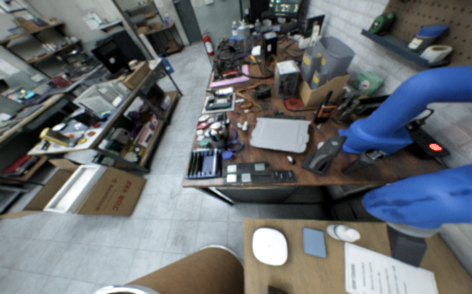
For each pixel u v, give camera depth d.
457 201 0.175
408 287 0.386
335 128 0.552
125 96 1.579
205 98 0.912
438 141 0.422
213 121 0.739
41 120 2.135
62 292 1.202
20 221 1.796
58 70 2.864
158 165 1.857
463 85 0.254
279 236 0.491
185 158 1.826
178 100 2.820
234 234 1.180
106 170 1.288
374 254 0.438
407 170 0.410
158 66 2.192
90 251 1.363
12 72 2.299
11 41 2.323
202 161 0.594
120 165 1.783
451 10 0.355
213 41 3.005
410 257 0.286
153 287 0.444
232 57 1.207
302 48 1.029
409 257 0.287
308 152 0.515
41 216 1.769
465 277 0.376
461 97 0.268
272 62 1.000
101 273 1.224
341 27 0.790
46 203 1.359
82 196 1.116
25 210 1.234
